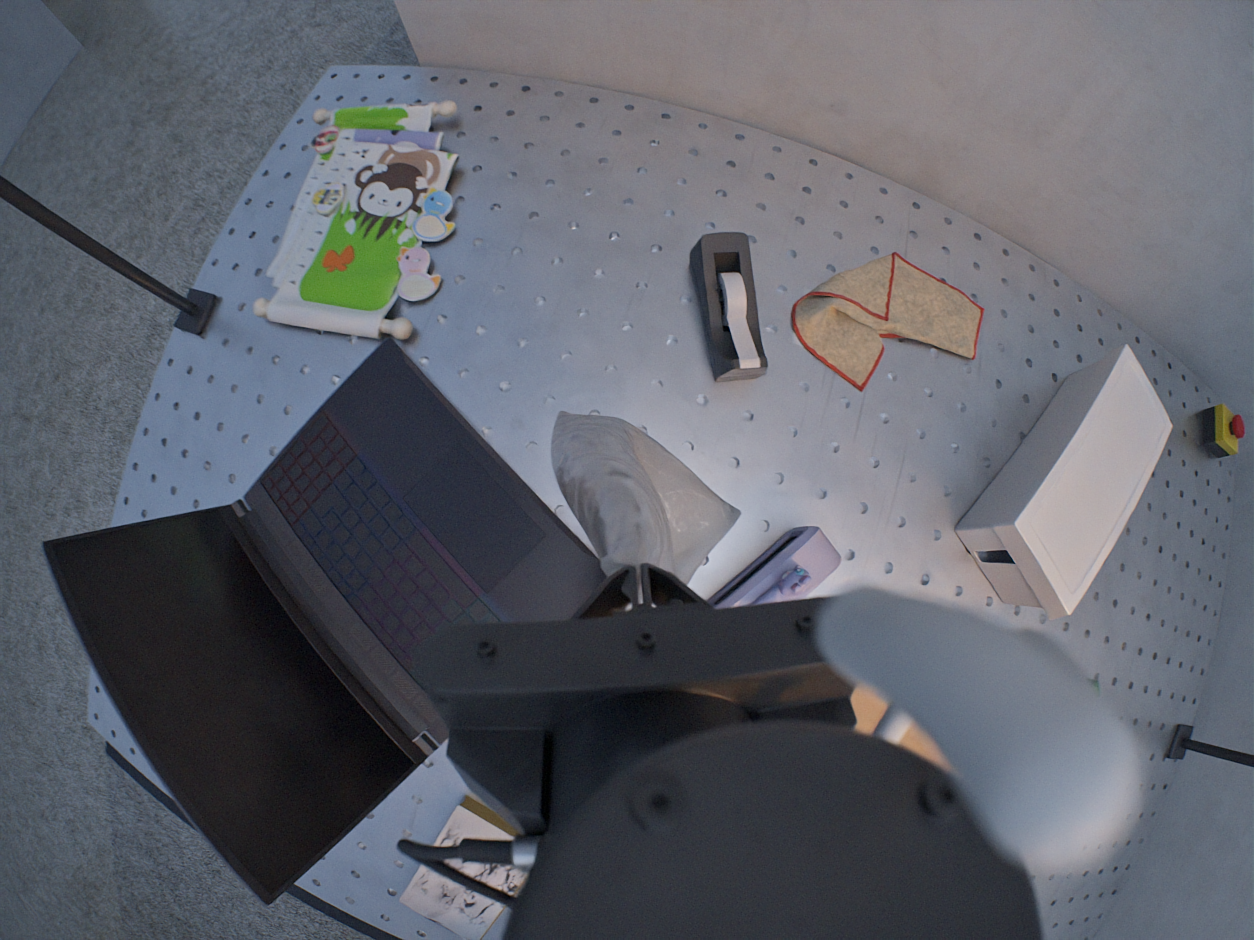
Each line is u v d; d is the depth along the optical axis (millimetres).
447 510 546
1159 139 331
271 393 588
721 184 613
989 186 592
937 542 551
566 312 592
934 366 578
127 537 391
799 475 564
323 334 596
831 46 497
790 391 576
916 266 596
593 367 583
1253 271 356
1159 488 550
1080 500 432
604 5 542
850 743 58
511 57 680
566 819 51
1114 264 569
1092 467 437
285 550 542
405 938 491
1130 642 522
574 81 709
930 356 580
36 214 286
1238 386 560
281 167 638
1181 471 552
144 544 405
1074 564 424
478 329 597
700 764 56
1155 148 347
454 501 547
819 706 138
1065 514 431
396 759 470
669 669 118
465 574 537
